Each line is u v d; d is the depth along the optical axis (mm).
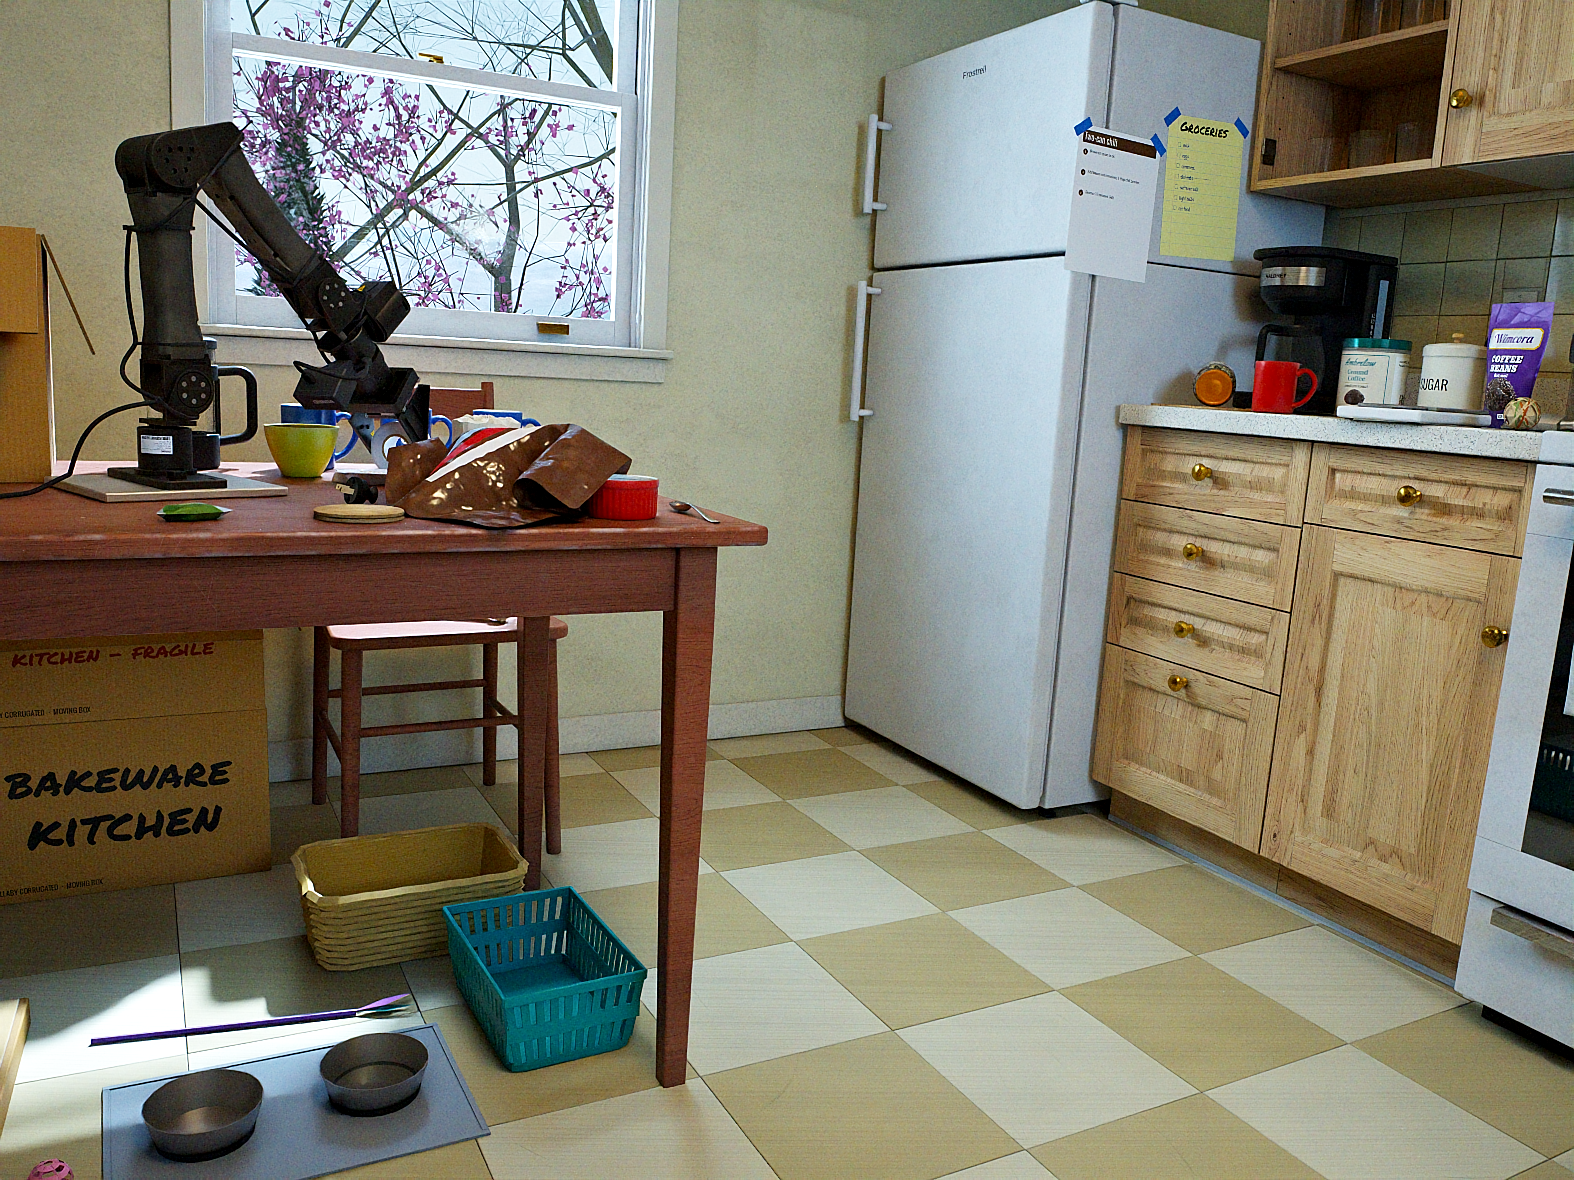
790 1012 1800
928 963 1976
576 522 1386
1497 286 2408
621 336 2847
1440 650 1916
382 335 1673
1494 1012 1866
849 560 3221
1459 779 1894
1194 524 2361
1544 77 2000
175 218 1407
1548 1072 1730
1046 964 1995
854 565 3174
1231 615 2288
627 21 2752
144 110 2287
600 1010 1640
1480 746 1861
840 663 3267
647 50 2724
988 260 2690
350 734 2108
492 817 2503
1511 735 1760
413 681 2735
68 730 1979
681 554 1450
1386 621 2000
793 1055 1685
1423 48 2286
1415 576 1949
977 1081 1646
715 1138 1490
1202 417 2298
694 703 1496
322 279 1576
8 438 1461
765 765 2937
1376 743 2024
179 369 1439
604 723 2961
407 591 1317
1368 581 2035
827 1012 1806
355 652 2092
